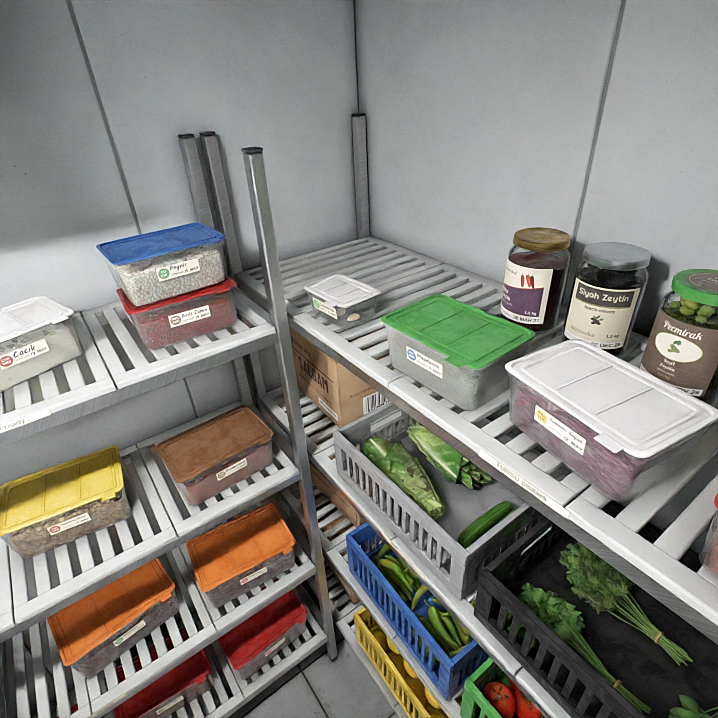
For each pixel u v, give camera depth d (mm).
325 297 880
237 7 971
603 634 764
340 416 1216
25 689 1111
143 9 881
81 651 1076
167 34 919
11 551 974
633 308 709
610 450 466
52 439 1114
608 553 493
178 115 989
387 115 1156
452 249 1137
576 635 736
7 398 1020
